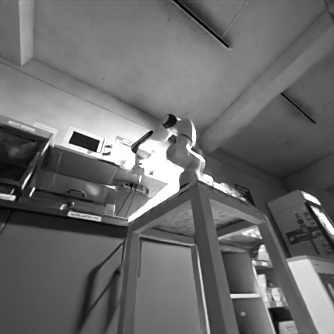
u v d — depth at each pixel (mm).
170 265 959
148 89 2559
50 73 2188
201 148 3139
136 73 2378
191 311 878
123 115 2494
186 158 880
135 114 2672
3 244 656
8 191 922
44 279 661
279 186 4200
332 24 1777
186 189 525
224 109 2860
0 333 540
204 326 690
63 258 727
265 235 638
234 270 1440
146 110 2833
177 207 534
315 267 1707
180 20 1946
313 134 3353
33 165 1052
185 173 821
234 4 1854
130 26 1976
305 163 4063
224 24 1985
